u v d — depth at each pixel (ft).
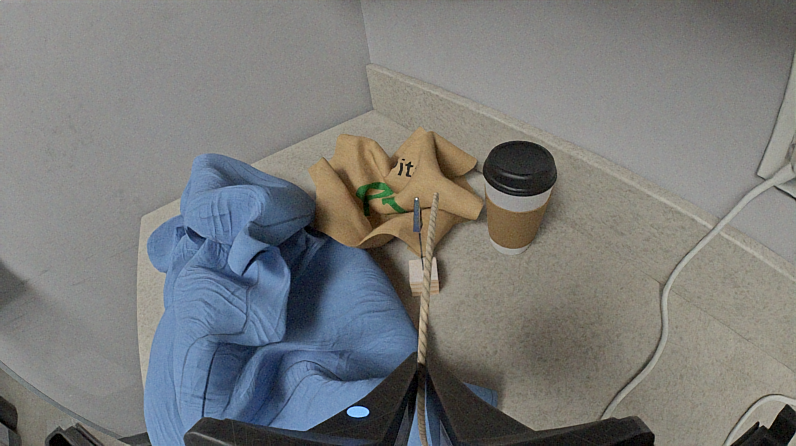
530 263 0.922
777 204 0.353
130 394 1.595
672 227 0.638
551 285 0.834
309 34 1.652
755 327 0.356
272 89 1.651
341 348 0.609
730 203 0.497
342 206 0.981
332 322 0.645
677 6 0.498
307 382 0.501
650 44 0.605
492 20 1.039
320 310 0.676
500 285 0.878
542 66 0.945
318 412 0.461
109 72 1.096
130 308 1.484
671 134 0.632
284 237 0.717
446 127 1.436
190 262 0.633
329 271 0.830
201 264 0.640
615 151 0.816
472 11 1.098
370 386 0.466
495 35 1.059
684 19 0.495
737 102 0.432
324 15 1.657
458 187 0.956
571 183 0.940
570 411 0.498
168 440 0.352
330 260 0.857
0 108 0.698
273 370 0.548
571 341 0.664
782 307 0.274
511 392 0.590
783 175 0.304
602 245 0.893
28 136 0.861
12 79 0.722
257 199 0.696
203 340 0.423
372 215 1.224
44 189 0.980
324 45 1.727
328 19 1.679
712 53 0.459
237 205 0.700
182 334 0.442
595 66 0.779
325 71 1.792
